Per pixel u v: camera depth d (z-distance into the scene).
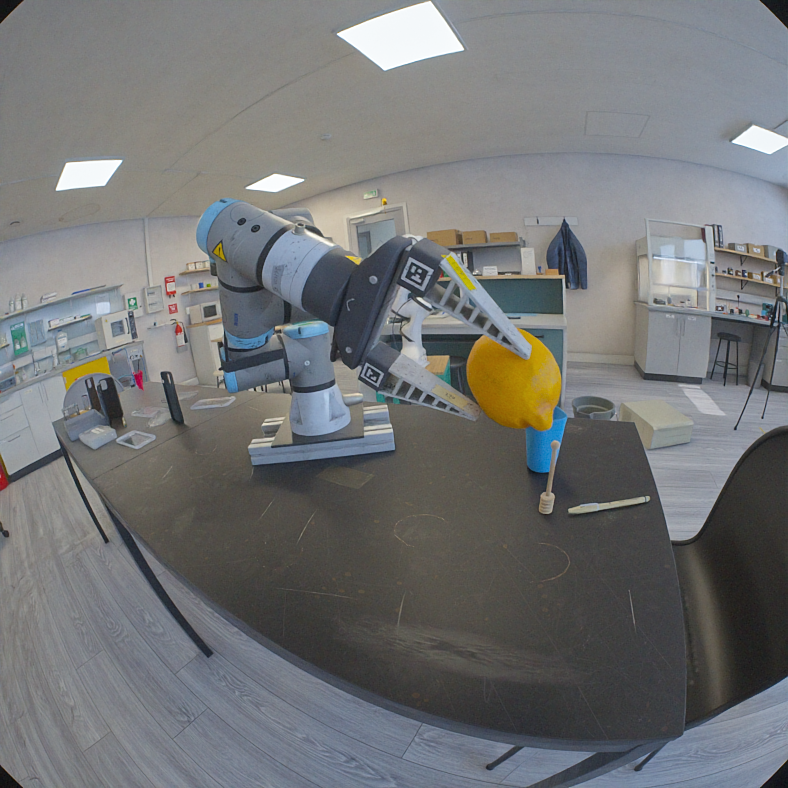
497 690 0.208
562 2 0.675
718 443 1.601
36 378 2.109
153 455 0.723
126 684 0.601
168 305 4.130
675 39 0.564
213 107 1.609
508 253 3.831
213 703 0.643
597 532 0.373
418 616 0.306
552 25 0.906
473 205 3.802
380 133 2.721
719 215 2.288
